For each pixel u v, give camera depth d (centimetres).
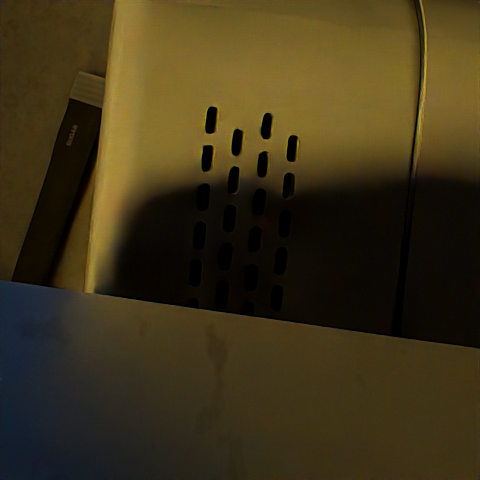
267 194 8.4
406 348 6.6
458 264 8.8
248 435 5.2
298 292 8.5
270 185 8.4
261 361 6.0
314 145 8.5
